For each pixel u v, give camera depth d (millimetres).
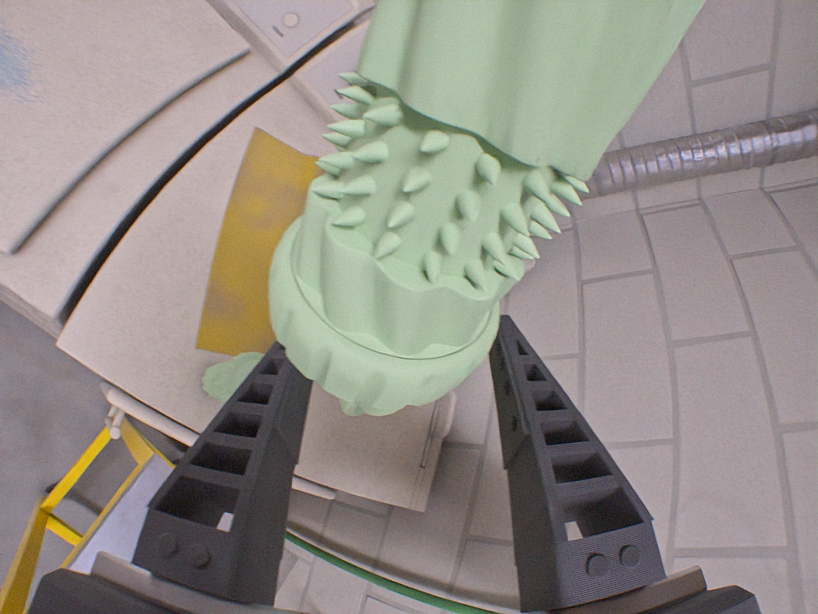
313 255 66
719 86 412
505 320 97
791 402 334
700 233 609
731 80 390
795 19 255
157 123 307
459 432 750
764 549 264
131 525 299
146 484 334
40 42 166
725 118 457
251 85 426
